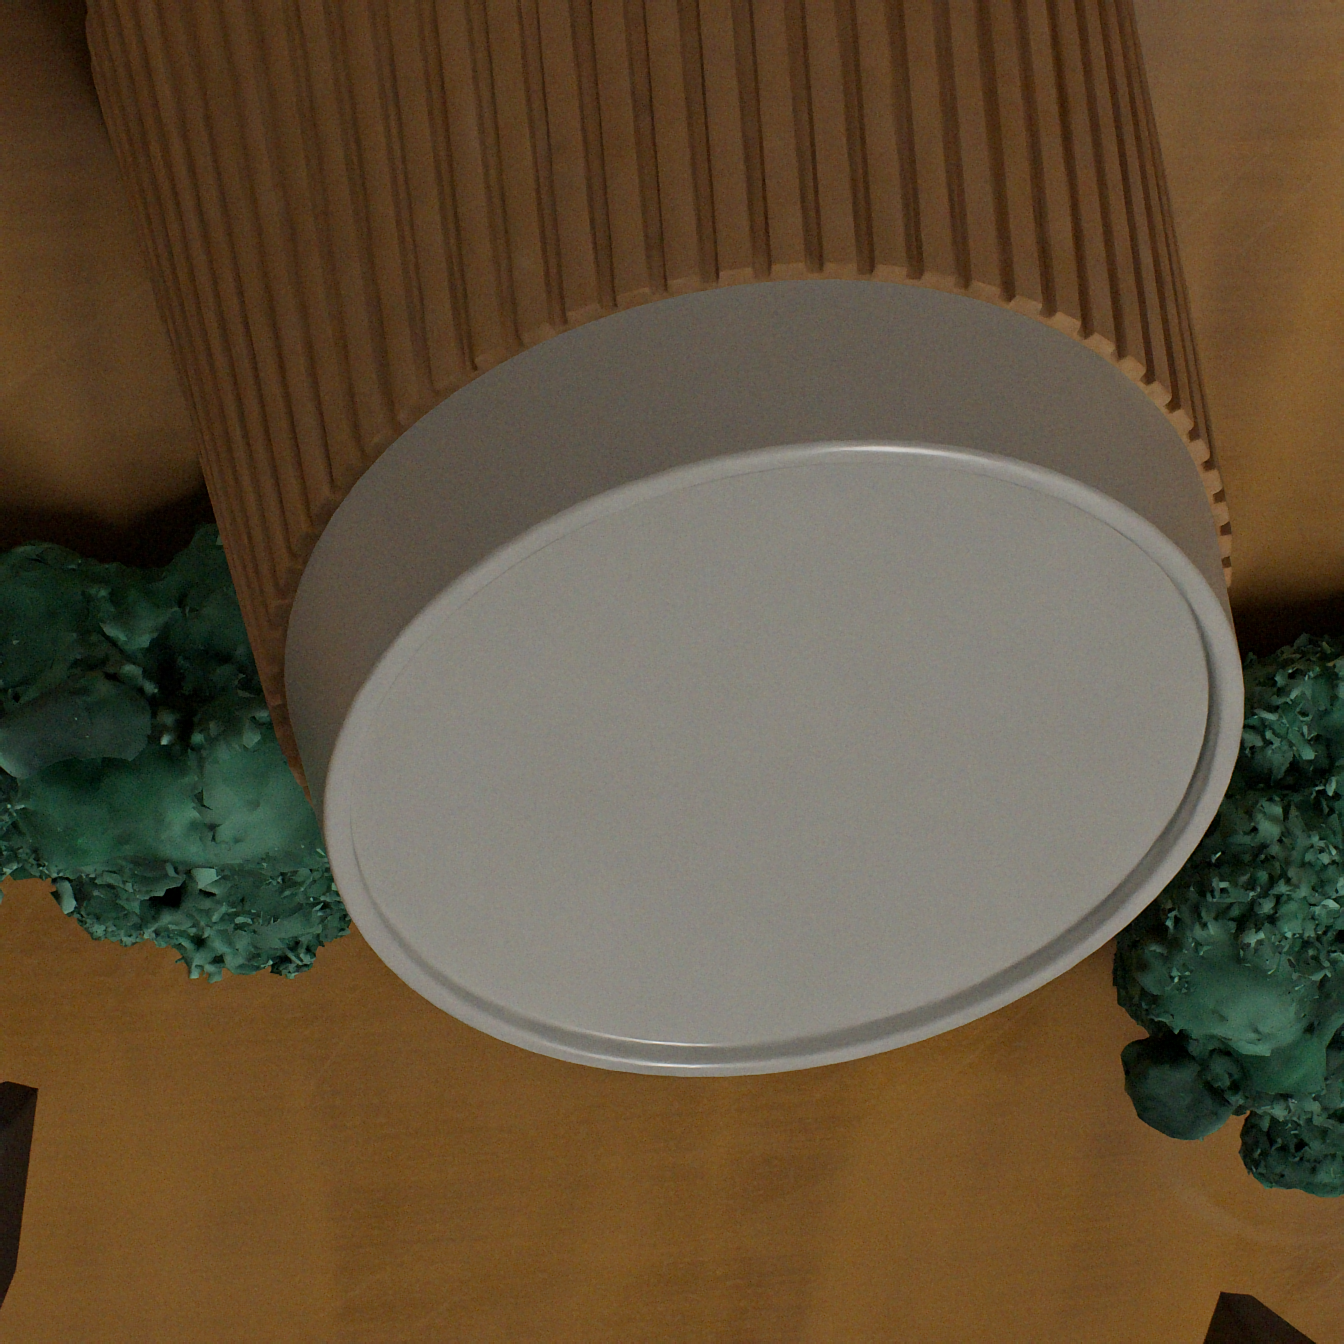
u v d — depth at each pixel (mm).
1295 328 383
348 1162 470
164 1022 442
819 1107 477
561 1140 473
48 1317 487
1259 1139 458
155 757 359
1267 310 380
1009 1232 507
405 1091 460
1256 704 404
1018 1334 529
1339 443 397
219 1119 458
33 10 326
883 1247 505
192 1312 491
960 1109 482
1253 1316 150
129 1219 472
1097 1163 497
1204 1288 528
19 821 362
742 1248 499
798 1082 472
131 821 359
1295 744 404
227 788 356
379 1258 488
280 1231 479
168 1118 457
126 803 358
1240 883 400
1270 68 355
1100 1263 517
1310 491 402
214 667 365
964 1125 485
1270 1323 150
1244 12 349
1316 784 408
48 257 349
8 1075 445
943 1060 473
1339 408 393
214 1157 464
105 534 378
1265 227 371
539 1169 477
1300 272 377
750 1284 507
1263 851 400
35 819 359
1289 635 420
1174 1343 538
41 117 336
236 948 401
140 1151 461
